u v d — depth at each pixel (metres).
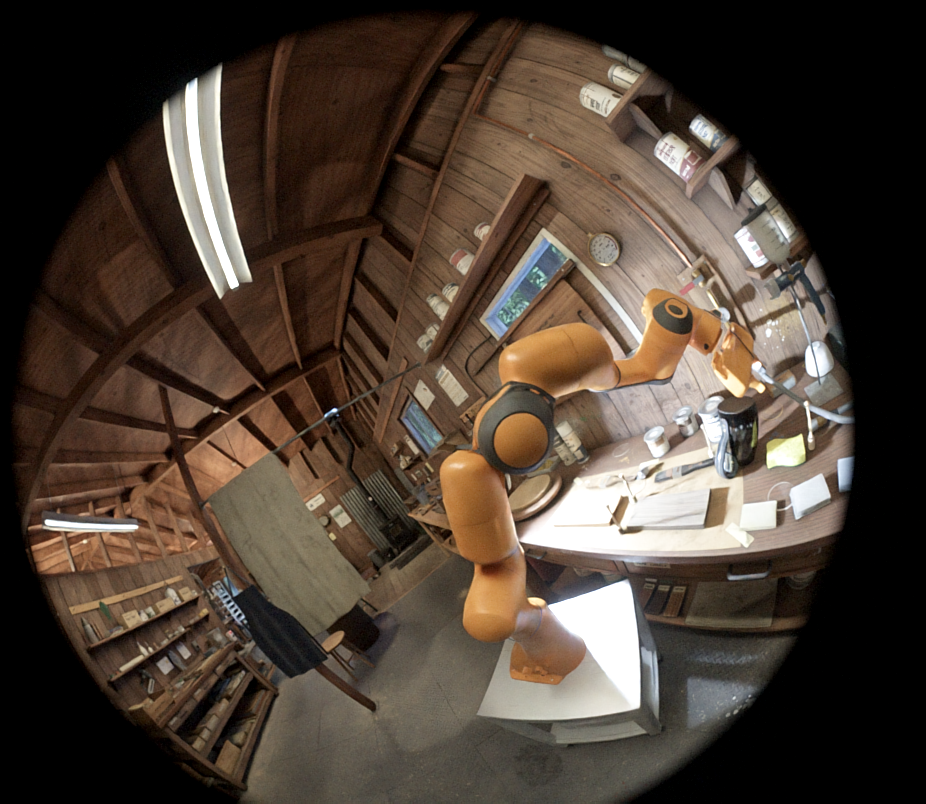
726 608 0.248
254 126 0.266
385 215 1.264
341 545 4.621
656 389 0.650
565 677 0.319
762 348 0.228
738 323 0.275
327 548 1.346
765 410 0.224
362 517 4.905
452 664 1.205
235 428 3.188
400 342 1.965
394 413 3.118
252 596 1.033
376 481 5.215
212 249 0.509
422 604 2.274
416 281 1.362
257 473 1.340
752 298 0.196
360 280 1.901
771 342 0.188
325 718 0.933
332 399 4.589
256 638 0.924
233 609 5.064
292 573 1.215
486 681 0.922
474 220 0.818
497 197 0.669
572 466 1.057
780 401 0.172
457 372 1.604
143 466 1.841
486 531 0.349
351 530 4.782
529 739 0.414
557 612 0.543
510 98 0.273
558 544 0.649
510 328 1.035
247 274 0.712
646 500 0.473
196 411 2.178
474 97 0.326
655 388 0.652
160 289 0.673
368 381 3.556
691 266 0.318
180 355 1.273
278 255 0.960
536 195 0.551
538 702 0.290
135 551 1.300
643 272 0.477
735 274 0.213
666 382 0.347
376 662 1.588
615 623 0.366
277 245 0.953
